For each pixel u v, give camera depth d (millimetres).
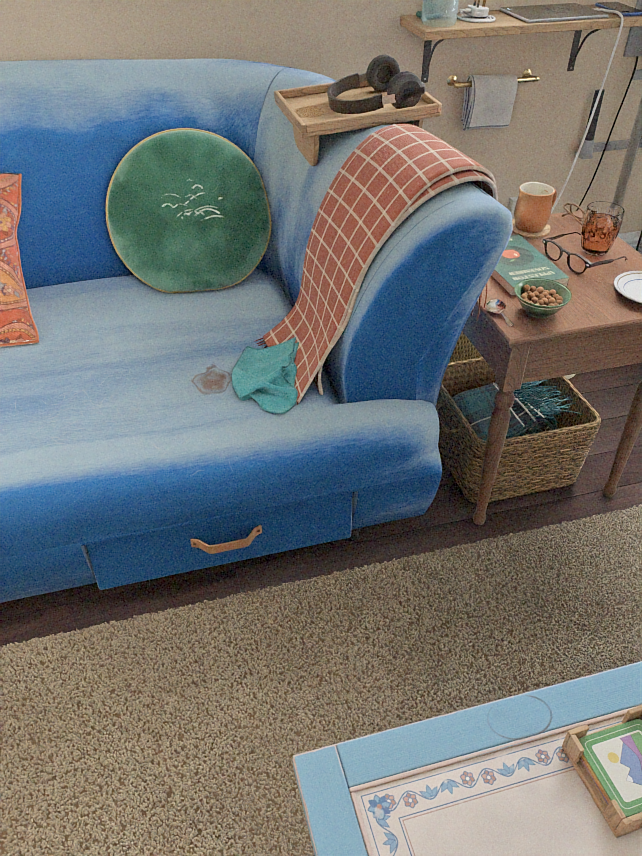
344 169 1462
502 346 1489
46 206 1777
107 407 1481
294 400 1480
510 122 2289
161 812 1278
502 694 1454
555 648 1528
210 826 1259
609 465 1977
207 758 1350
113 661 1498
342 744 922
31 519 1330
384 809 866
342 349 1437
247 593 1629
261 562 1720
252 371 1571
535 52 2170
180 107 1766
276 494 1465
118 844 1242
